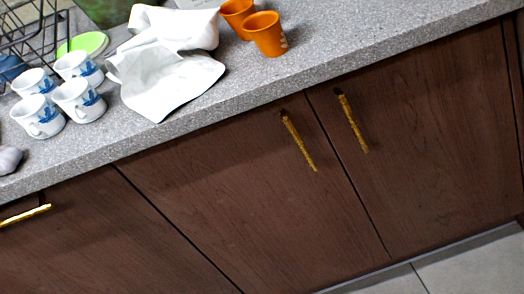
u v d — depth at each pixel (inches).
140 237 45.68
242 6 39.20
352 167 44.96
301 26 38.80
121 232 44.78
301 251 51.66
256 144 41.05
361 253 53.98
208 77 37.06
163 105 36.26
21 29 54.59
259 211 46.42
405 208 50.33
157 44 37.86
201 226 46.25
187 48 36.29
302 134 41.29
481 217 54.02
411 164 46.22
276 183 44.44
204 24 37.03
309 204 47.11
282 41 36.41
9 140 40.53
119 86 40.83
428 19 34.86
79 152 36.63
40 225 42.36
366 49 35.11
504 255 58.57
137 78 37.80
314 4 40.32
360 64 35.85
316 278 55.47
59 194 40.52
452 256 60.50
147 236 45.77
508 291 55.66
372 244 53.28
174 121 36.01
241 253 49.99
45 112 37.85
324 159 43.64
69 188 40.31
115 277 48.77
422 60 38.69
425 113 42.39
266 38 35.68
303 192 45.87
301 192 45.82
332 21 38.04
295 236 49.85
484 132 45.32
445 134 44.51
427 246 55.61
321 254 52.68
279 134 40.82
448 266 59.82
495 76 41.18
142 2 46.63
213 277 51.73
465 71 40.22
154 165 40.44
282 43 36.49
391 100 40.73
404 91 40.37
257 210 46.28
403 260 61.34
